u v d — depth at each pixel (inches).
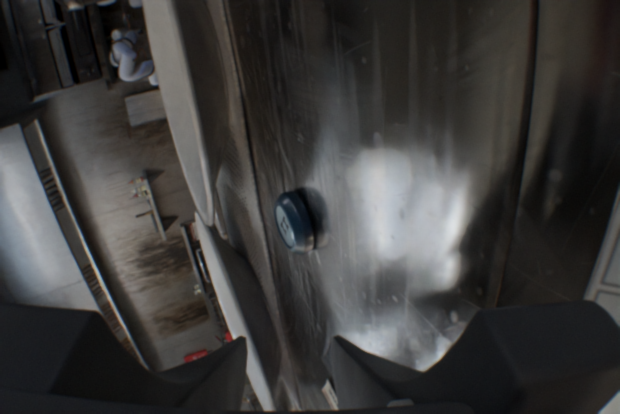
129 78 75.77
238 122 10.74
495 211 3.27
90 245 122.17
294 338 13.31
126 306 139.67
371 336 6.79
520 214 3.01
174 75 15.90
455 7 2.93
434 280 4.48
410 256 4.83
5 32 87.01
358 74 4.66
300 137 7.10
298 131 7.10
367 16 4.09
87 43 82.44
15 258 83.76
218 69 10.11
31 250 85.22
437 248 4.25
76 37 80.61
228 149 13.56
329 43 5.06
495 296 3.58
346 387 4.43
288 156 8.04
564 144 2.47
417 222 4.48
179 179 130.84
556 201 2.68
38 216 83.28
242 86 9.74
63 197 108.40
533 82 2.54
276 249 11.60
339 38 4.78
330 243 7.31
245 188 12.65
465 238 3.76
